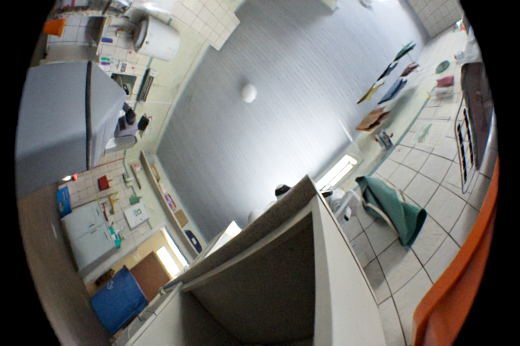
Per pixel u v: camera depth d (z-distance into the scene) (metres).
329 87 1.777
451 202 0.184
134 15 0.837
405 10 0.849
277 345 0.459
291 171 2.197
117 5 0.259
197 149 2.724
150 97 1.999
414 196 0.431
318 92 1.847
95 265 0.951
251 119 2.254
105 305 0.721
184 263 3.798
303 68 1.845
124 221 1.835
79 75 0.225
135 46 0.988
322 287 0.112
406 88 1.080
